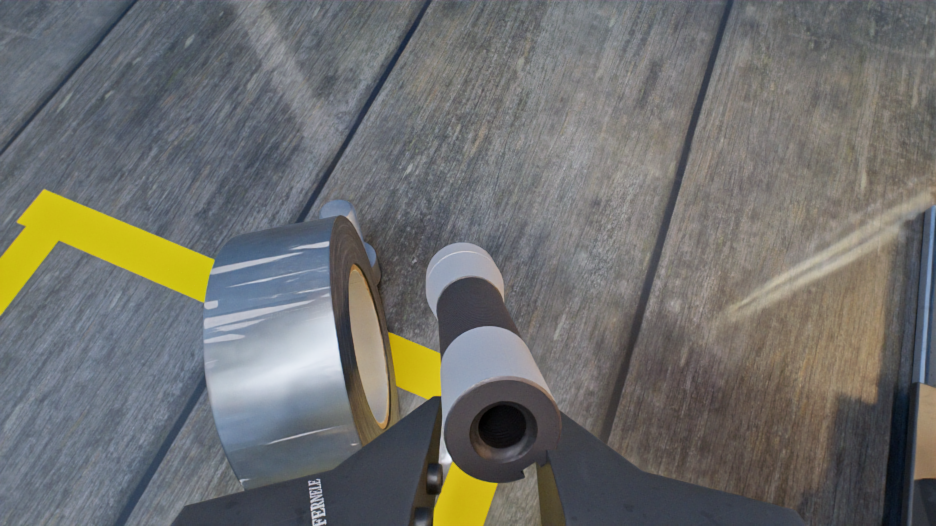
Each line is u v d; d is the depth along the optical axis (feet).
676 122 1.215
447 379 0.357
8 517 0.912
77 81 1.292
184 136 1.222
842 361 0.993
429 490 0.322
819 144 1.184
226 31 1.349
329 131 1.221
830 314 1.029
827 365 0.991
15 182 1.180
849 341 1.008
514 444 0.332
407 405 0.974
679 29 1.326
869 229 1.100
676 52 1.297
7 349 1.029
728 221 1.113
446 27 1.342
